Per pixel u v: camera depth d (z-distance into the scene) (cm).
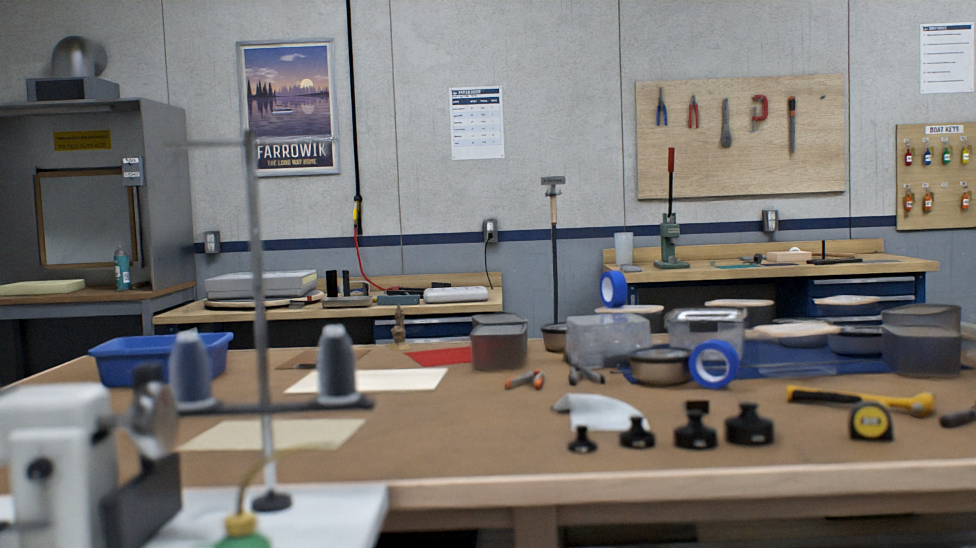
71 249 482.0
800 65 489.0
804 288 442.1
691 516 174.9
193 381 148.5
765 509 174.7
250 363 292.6
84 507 128.7
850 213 495.4
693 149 491.0
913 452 169.2
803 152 490.6
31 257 484.7
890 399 198.8
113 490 137.6
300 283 437.4
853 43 487.8
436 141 493.9
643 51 489.0
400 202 496.7
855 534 267.9
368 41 489.7
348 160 495.1
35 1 489.3
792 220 495.9
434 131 493.4
